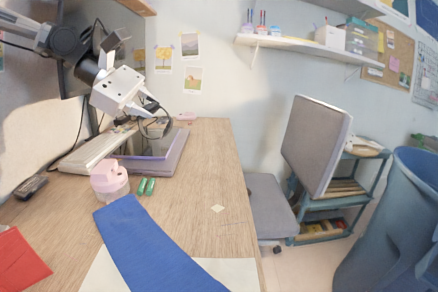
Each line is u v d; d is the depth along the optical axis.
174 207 0.323
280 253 0.942
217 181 0.411
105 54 0.257
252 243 0.252
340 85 0.893
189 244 0.247
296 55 0.840
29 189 0.279
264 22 0.726
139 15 0.619
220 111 0.967
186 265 0.209
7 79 0.236
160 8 0.744
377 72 0.833
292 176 1.041
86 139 0.604
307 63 0.854
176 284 0.181
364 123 0.983
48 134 0.411
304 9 0.734
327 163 0.503
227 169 0.464
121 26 0.505
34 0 0.234
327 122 0.513
